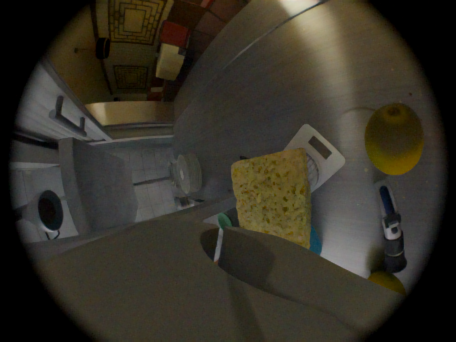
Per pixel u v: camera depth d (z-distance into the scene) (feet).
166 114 2.262
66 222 2.240
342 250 0.415
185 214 0.616
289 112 0.601
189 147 1.874
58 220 0.591
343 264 0.393
